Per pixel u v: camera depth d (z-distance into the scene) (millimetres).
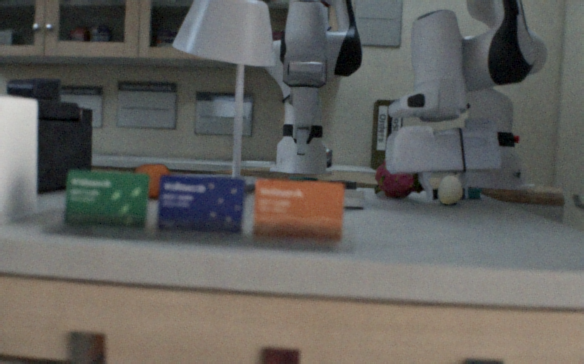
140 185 514
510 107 1292
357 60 1152
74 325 473
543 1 2404
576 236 612
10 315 477
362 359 459
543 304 436
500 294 437
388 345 457
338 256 458
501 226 669
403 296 443
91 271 458
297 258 445
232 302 462
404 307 453
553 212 1114
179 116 2558
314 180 1082
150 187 775
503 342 450
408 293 442
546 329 447
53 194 785
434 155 867
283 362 462
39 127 763
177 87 2546
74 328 474
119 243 467
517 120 2460
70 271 459
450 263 448
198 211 509
